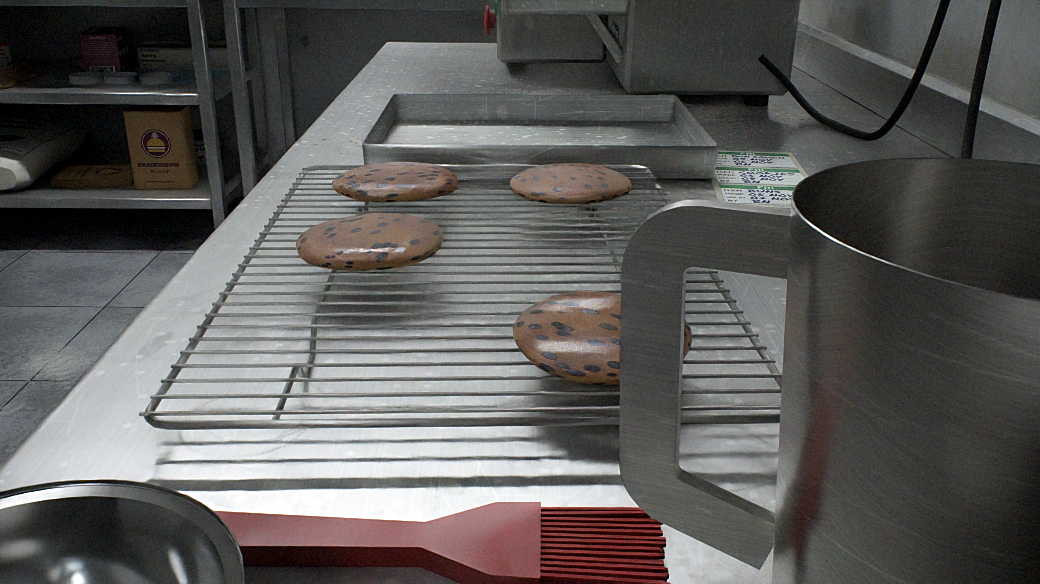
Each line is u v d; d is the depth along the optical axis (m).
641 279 0.263
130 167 3.271
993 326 0.183
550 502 0.355
